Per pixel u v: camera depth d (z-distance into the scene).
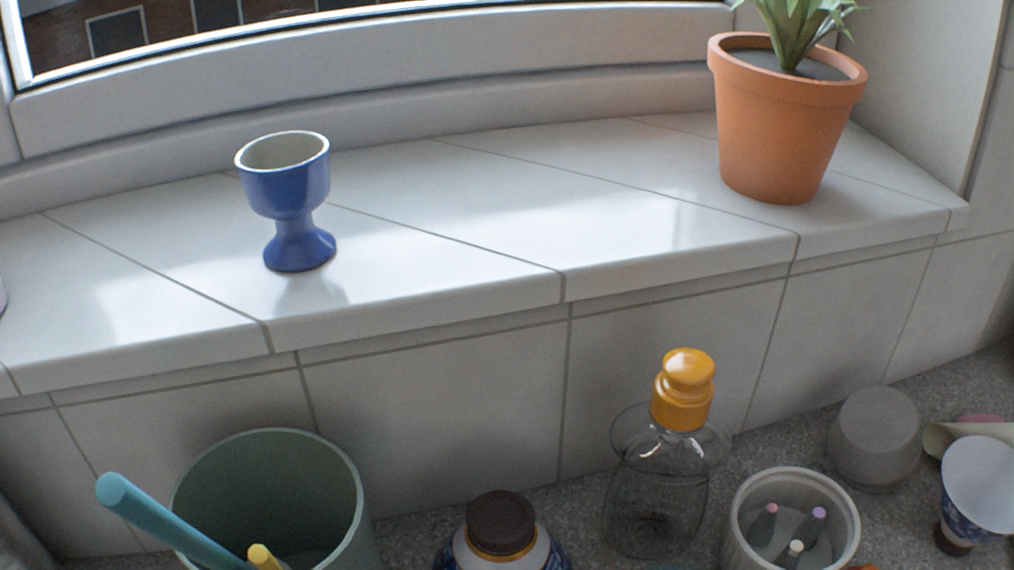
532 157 0.462
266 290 0.345
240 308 0.333
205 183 0.446
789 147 0.381
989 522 0.391
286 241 0.356
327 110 0.461
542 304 0.363
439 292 0.343
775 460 0.488
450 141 0.485
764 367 0.471
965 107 0.410
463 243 0.377
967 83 0.401
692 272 0.379
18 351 0.303
